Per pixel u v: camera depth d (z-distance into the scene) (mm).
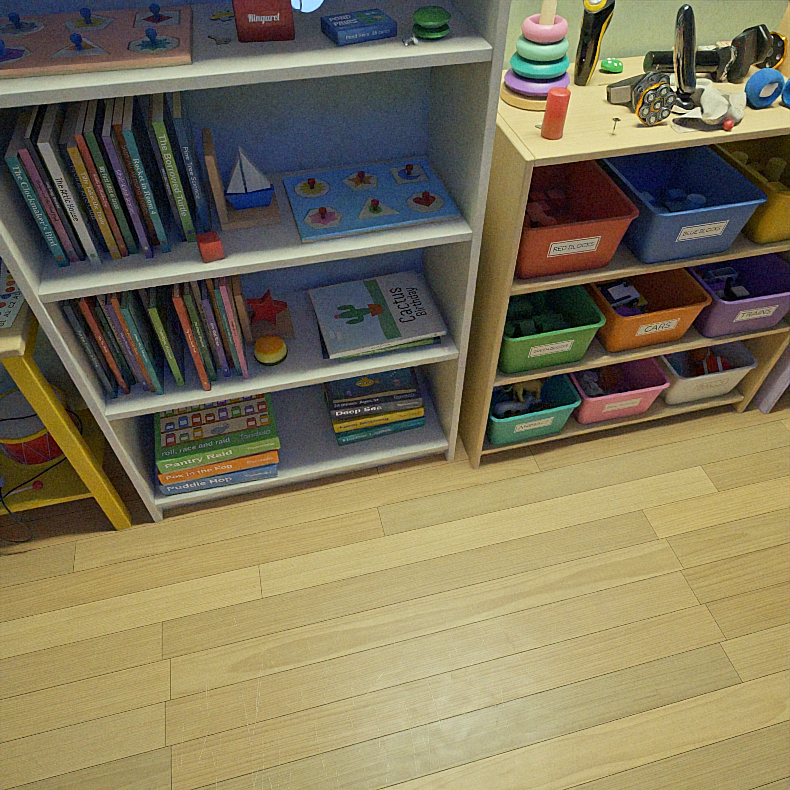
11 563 1413
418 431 1583
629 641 1299
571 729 1188
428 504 1520
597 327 1297
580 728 1189
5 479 1380
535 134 1005
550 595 1366
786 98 1066
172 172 961
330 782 1128
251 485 1475
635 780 1132
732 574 1400
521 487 1553
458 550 1437
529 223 1203
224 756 1156
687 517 1497
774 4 1239
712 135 1005
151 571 1401
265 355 1244
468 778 1133
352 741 1173
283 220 1104
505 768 1144
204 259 1011
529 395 1579
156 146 931
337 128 1180
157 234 1010
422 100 1180
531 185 1331
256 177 1063
